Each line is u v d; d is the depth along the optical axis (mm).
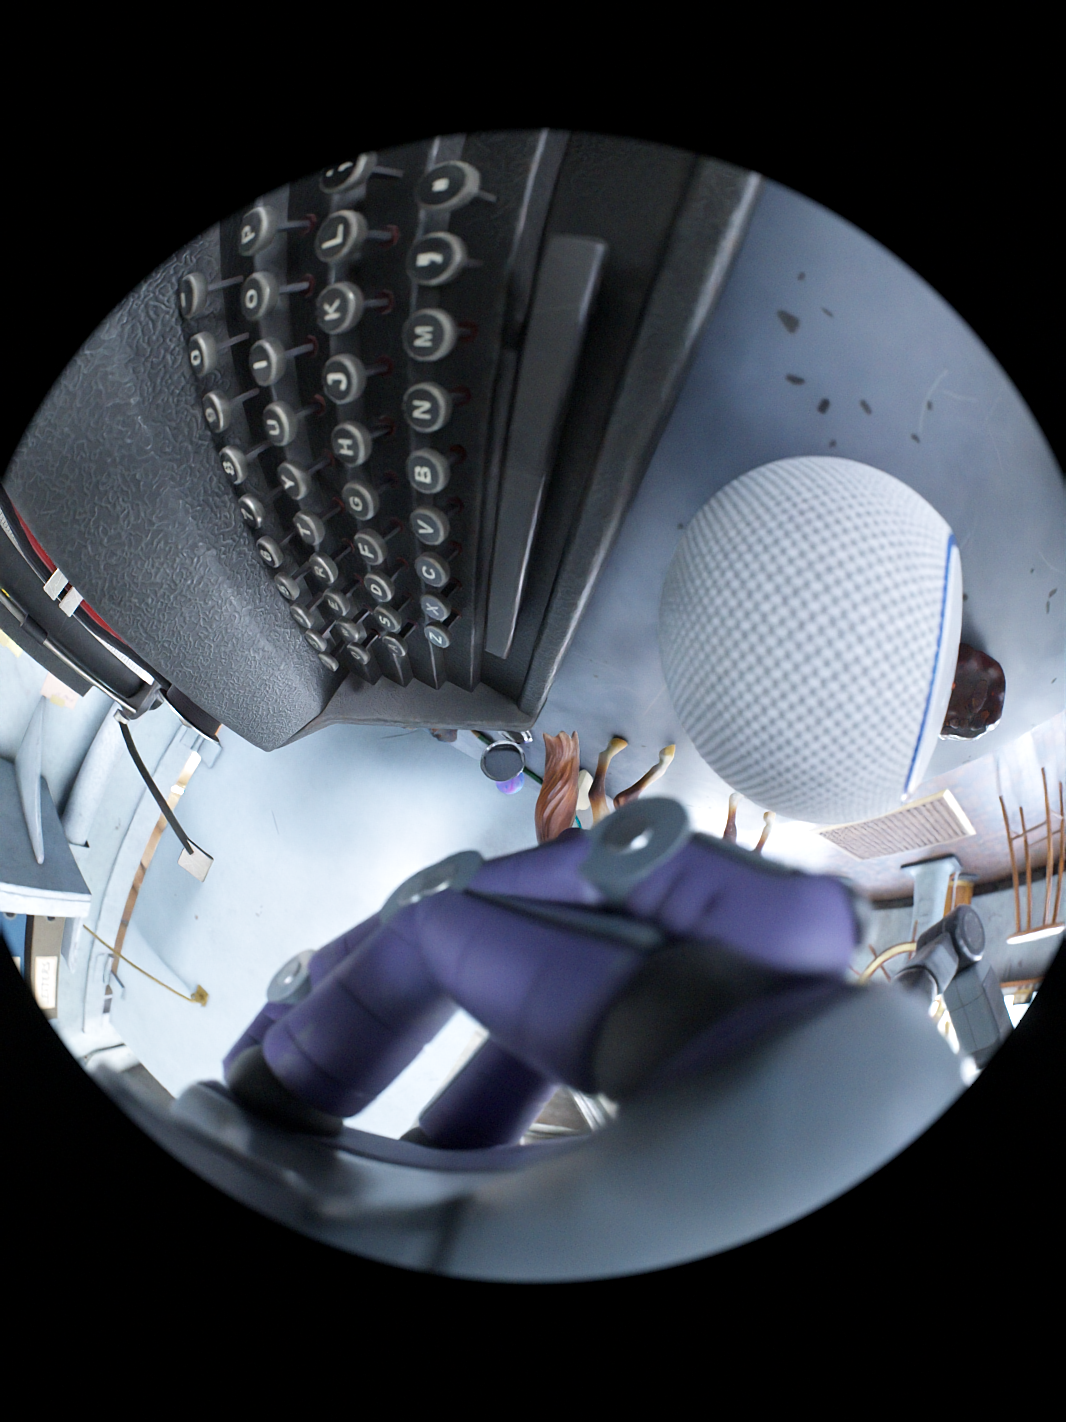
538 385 52
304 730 184
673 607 71
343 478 81
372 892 487
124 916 575
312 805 524
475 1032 2013
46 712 129
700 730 71
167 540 56
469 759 621
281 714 159
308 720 182
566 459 80
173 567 63
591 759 311
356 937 55
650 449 66
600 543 94
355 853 509
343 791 549
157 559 56
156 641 71
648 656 174
